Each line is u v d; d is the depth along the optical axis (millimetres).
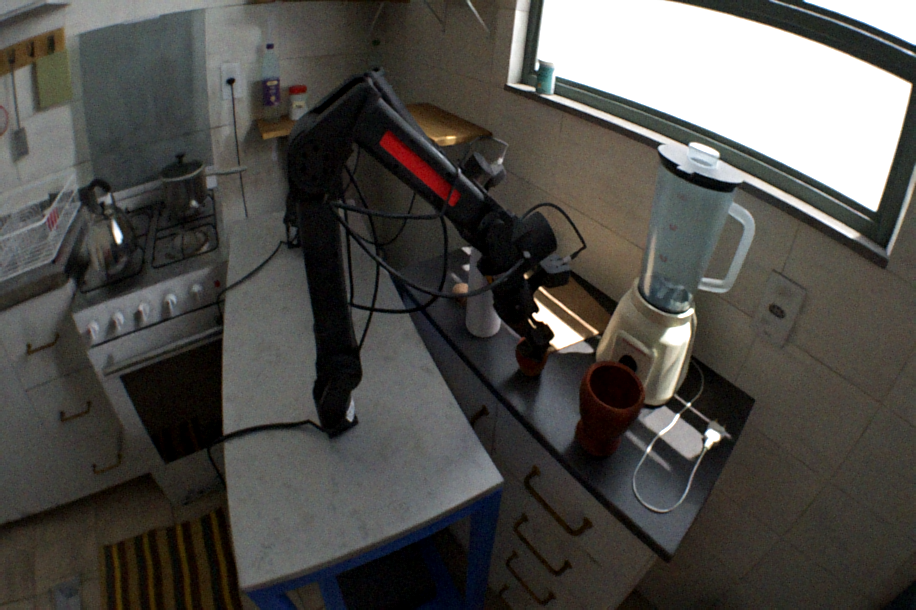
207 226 970
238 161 1222
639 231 867
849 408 560
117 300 636
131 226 715
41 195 655
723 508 804
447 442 552
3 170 488
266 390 542
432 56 1331
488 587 1057
